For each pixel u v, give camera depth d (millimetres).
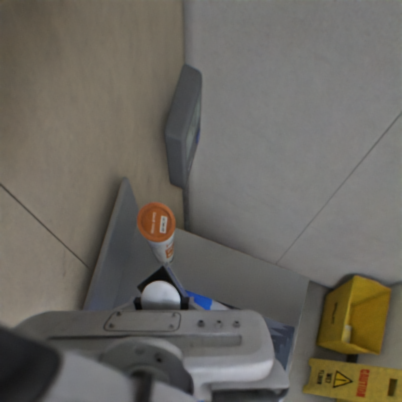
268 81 617
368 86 571
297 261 1398
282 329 560
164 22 460
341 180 825
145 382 62
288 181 890
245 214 1133
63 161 293
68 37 255
